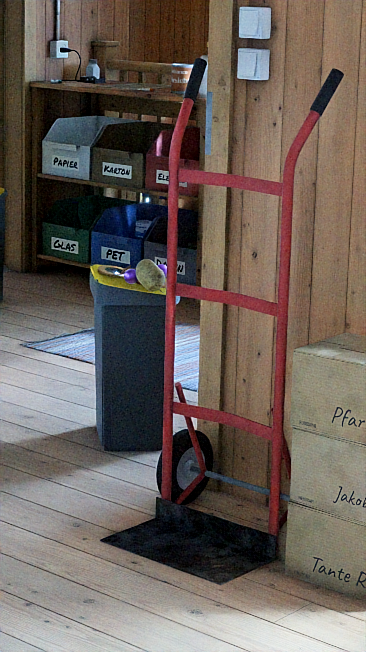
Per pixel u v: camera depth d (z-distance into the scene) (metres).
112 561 3.446
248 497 3.868
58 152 6.491
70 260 6.545
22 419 4.509
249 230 3.720
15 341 5.449
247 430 3.510
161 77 6.578
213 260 3.793
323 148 3.531
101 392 4.203
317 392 3.249
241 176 3.405
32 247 6.670
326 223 3.561
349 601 3.261
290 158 3.271
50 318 5.820
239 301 3.469
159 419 4.222
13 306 6.009
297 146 3.272
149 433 4.227
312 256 3.605
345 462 3.233
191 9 7.265
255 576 3.383
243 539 3.531
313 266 3.607
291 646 3.035
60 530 3.627
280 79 3.581
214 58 3.683
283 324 3.356
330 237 3.560
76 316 5.865
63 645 3.013
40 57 6.546
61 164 6.490
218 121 3.708
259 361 3.769
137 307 4.118
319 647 3.033
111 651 2.992
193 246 6.382
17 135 6.558
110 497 3.864
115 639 3.046
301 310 3.653
